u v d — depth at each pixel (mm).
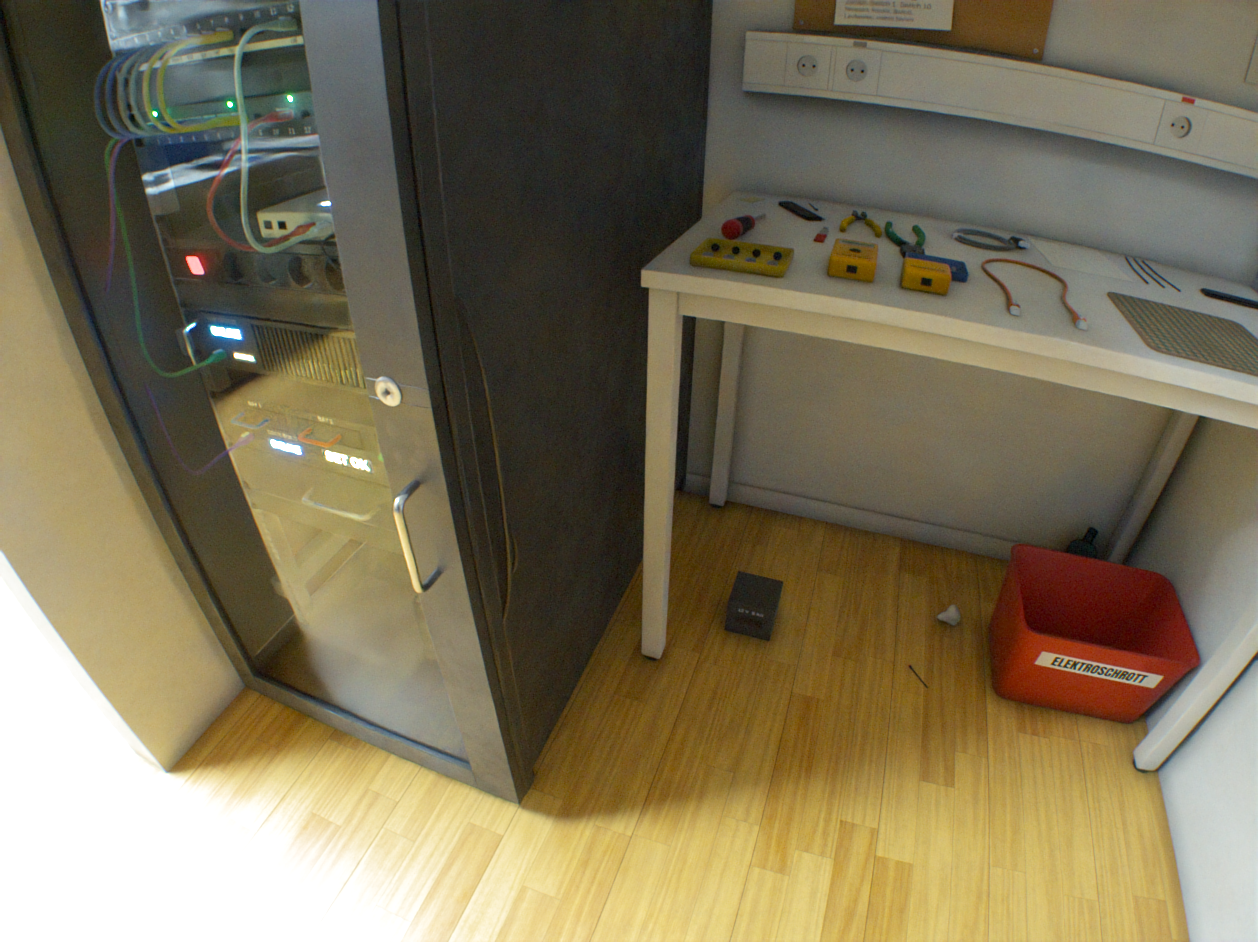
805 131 1217
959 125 1117
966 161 1148
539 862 979
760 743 1174
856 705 1242
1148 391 739
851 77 1097
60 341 751
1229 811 840
